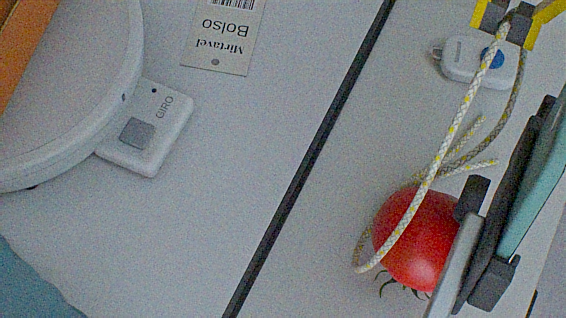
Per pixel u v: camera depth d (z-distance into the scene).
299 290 0.576
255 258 0.576
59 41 0.596
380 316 0.569
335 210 0.601
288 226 0.595
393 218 0.533
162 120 0.598
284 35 0.652
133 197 0.592
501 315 0.570
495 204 0.489
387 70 0.651
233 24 0.654
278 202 0.593
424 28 0.669
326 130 0.621
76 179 0.597
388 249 0.503
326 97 0.629
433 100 0.641
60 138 0.564
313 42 0.649
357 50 0.647
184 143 0.610
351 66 0.642
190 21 0.655
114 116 0.590
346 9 0.663
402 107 0.638
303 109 0.624
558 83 0.651
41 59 0.590
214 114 0.621
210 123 0.618
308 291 0.575
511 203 0.480
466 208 0.492
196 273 0.569
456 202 0.539
